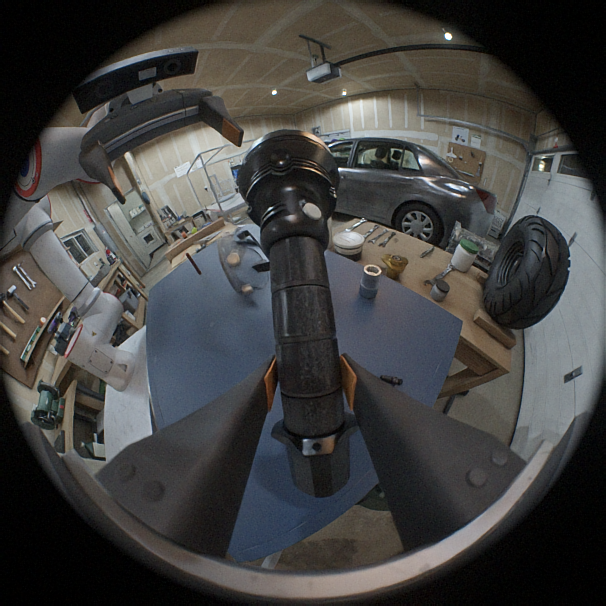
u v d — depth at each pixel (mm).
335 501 76
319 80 837
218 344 220
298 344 71
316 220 86
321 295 79
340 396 71
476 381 299
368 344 187
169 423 137
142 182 1654
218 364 197
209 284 329
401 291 233
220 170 3058
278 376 78
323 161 87
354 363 74
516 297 165
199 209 3300
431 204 1221
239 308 263
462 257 417
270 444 126
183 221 1563
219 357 205
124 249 2286
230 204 1759
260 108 2348
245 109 2176
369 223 774
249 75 882
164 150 1802
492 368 240
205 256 437
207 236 965
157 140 1527
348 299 240
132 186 1750
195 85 674
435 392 128
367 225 759
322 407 64
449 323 178
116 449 125
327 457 54
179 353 216
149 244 3716
